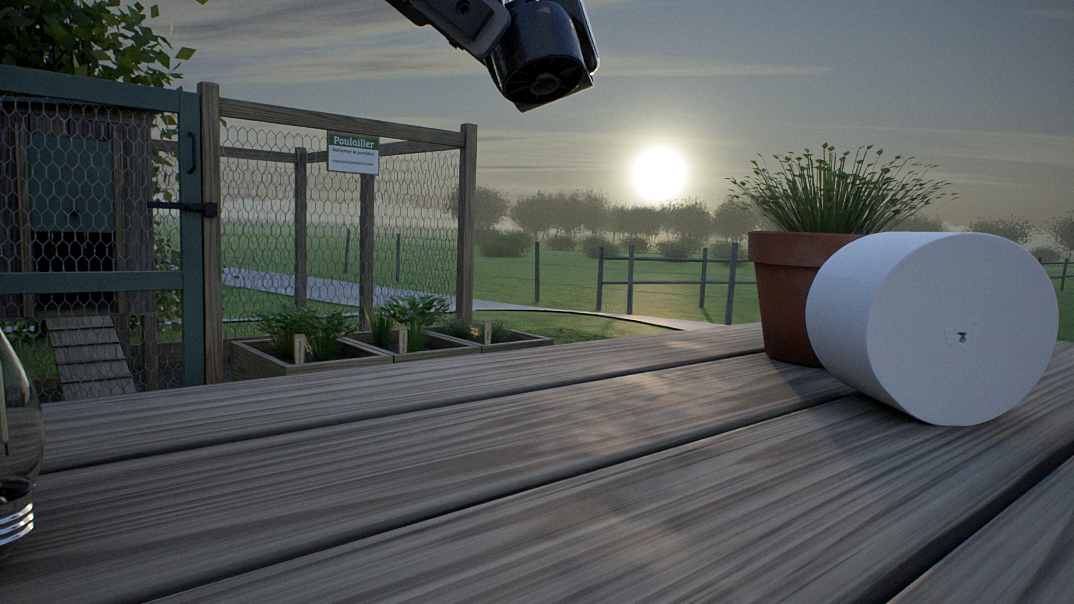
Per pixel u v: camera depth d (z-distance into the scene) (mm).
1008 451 421
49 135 2705
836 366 531
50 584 230
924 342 466
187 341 2284
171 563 247
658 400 512
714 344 773
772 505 322
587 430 429
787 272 658
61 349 2626
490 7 273
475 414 455
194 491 311
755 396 538
